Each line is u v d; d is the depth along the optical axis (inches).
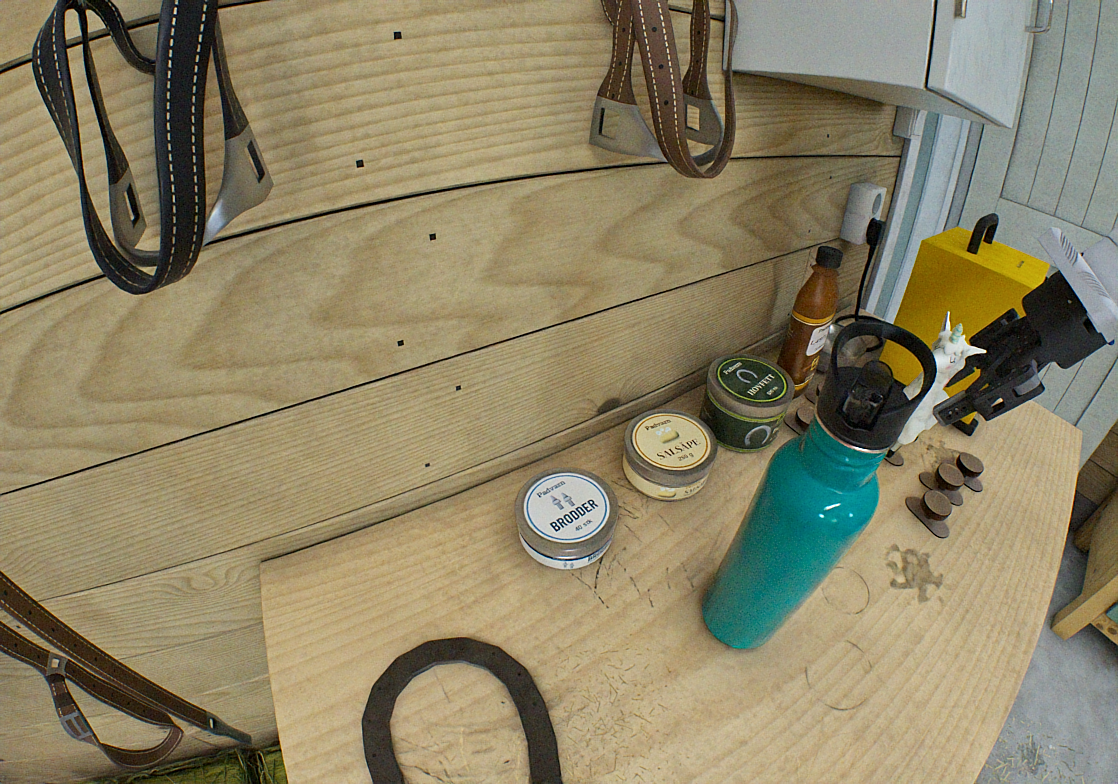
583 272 15.88
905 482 16.04
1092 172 26.62
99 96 5.61
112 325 8.64
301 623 12.22
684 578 13.86
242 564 13.92
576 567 14.40
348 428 13.87
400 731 9.50
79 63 5.84
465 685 10.89
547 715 9.88
